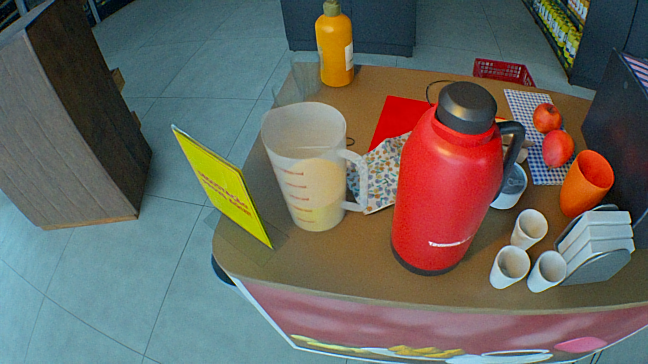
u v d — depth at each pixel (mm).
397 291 498
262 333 1305
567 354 818
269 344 1272
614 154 494
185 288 1449
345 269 530
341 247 556
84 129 1236
